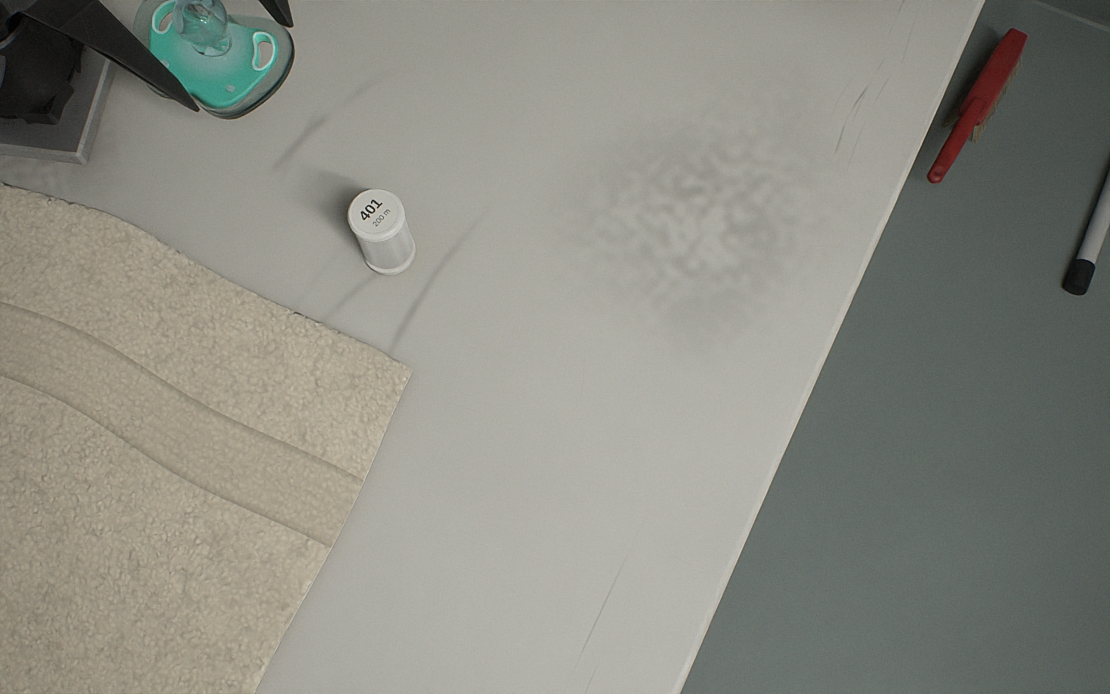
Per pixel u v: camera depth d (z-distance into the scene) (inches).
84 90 23.37
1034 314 58.63
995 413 56.92
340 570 20.42
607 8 24.30
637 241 22.46
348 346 21.69
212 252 22.61
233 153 23.35
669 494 20.73
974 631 53.42
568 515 20.64
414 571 20.38
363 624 20.09
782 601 54.09
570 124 23.39
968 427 56.72
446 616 20.10
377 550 20.52
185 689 19.63
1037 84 63.16
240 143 23.43
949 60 23.64
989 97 60.18
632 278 22.19
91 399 21.43
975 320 58.60
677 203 22.72
